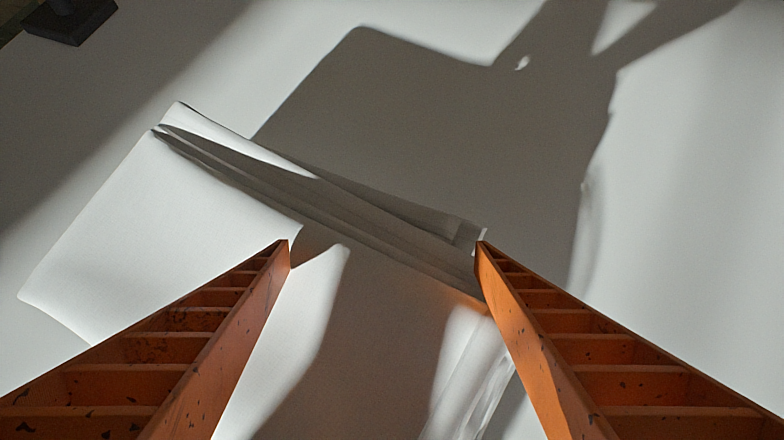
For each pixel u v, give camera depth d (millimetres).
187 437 91
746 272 278
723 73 358
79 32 412
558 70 370
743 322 263
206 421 101
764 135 327
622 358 113
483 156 332
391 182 325
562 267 286
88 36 421
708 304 269
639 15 397
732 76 356
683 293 274
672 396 100
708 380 95
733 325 263
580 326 126
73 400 97
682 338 261
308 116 360
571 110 349
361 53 393
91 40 420
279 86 379
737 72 358
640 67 367
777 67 358
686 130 333
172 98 378
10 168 350
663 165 319
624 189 311
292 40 406
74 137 362
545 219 303
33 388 90
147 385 97
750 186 307
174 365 97
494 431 242
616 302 273
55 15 421
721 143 326
